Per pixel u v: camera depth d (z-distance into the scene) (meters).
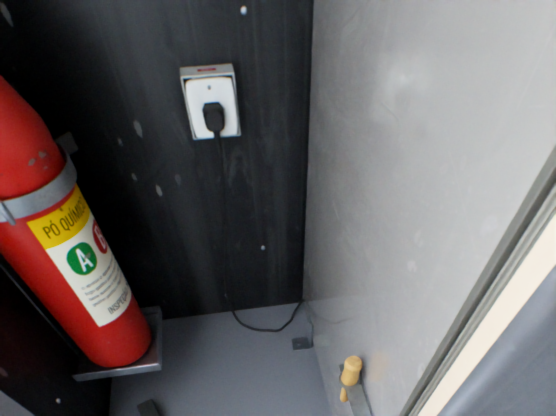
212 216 0.794
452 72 0.239
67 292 0.570
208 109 0.572
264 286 0.990
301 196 0.786
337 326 0.655
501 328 0.233
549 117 0.174
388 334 0.419
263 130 0.666
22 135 0.418
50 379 0.662
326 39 0.480
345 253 0.540
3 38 0.517
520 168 0.196
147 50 0.550
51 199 0.463
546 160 0.178
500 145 0.207
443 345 0.301
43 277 0.540
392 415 0.445
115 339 0.686
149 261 0.866
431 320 0.315
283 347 0.985
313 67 0.560
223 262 0.902
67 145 0.519
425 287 0.317
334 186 0.544
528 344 0.227
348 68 0.419
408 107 0.301
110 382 0.929
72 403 0.726
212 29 0.541
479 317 0.256
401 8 0.289
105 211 0.748
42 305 0.665
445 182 0.265
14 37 0.517
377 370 0.475
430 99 0.268
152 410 0.856
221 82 0.563
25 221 0.468
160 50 0.552
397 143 0.329
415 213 0.316
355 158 0.440
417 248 0.321
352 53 0.400
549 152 0.177
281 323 1.027
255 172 0.728
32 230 0.479
